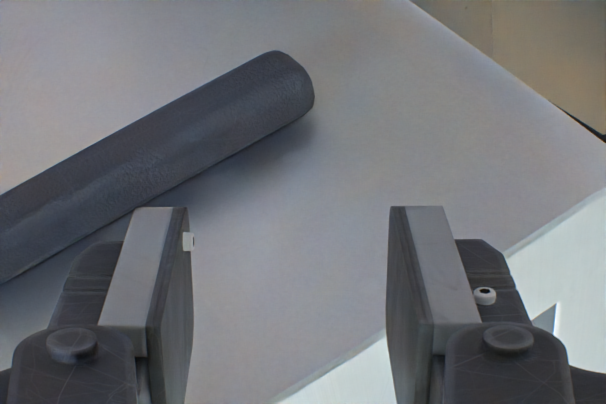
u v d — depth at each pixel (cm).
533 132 20.5
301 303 18.6
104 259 14.2
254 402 17.4
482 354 10.9
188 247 14.4
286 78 20.3
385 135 20.9
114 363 10.8
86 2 24.9
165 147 19.6
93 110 22.4
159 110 20.2
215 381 17.8
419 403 12.2
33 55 23.9
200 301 18.9
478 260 14.1
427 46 22.5
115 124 22.0
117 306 12.1
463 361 10.8
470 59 22.4
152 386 12.0
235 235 19.8
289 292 18.8
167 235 13.9
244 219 20.0
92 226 19.5
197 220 20.1
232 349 18.2
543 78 51.8
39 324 19.0
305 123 21.4
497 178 19.8
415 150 20.5
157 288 12.5
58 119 22.4
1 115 22.7
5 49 24.2
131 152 19.5
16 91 23.1
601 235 20.4
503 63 54.1
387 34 22.8
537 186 19.6
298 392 17.6
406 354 13.0
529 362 10.8
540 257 19.5
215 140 19.9
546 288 20.4
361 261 19.0
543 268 19.8
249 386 17.7
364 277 18.8
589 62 47.7
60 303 13.0
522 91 21.7
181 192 20.6
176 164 19.8
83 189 19.1
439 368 11.6
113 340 11.2
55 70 23.4
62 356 10.7
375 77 22.0
